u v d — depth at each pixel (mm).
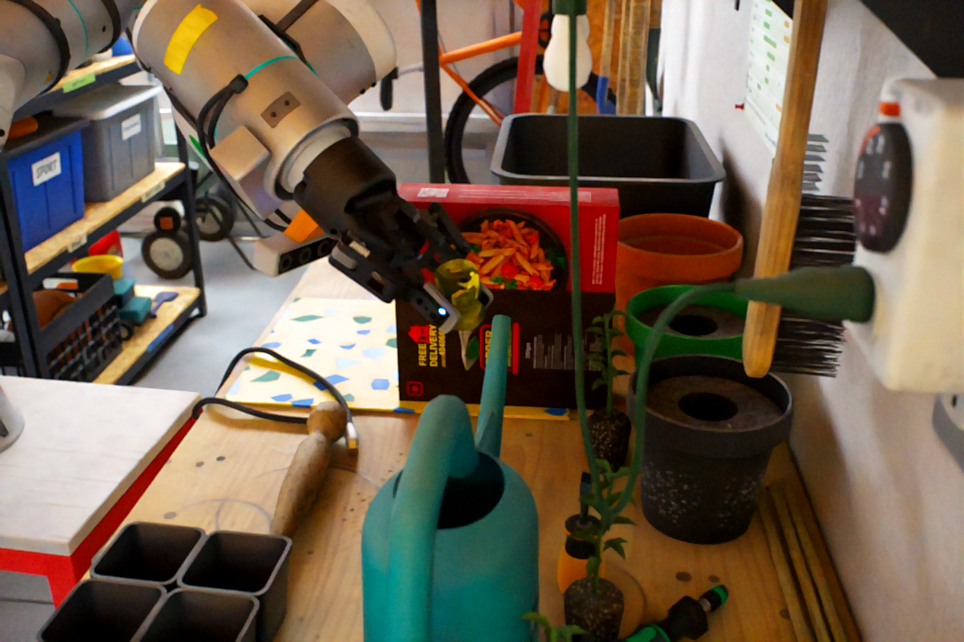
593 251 877
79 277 2810
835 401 756
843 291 378
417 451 467
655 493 755
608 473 602
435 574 495
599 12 3674
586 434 526
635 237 1105
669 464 728
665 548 749
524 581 529
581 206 861
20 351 2278
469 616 501
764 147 1075
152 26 764
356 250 704
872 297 376
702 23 1640
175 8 759
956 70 423
